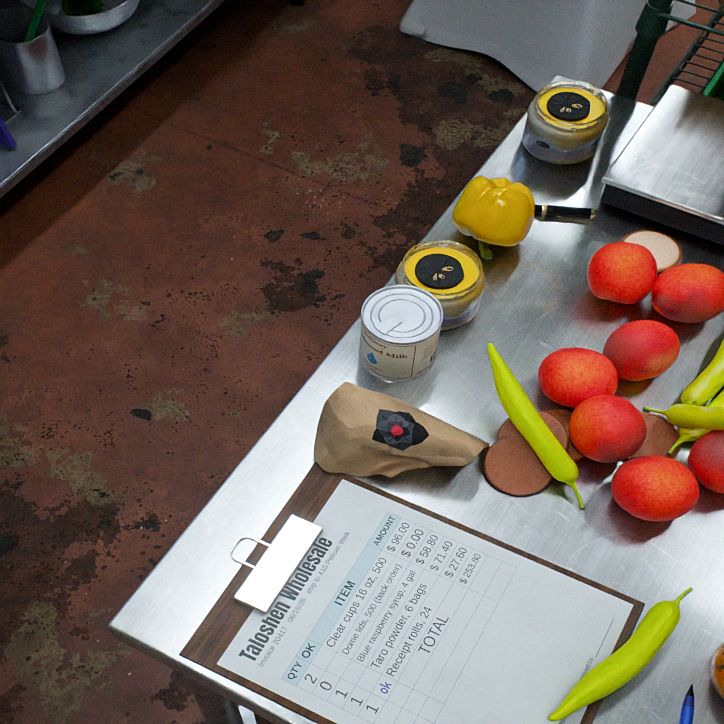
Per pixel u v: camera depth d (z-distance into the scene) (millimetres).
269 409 2045
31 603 1821
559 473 1000
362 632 936
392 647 929
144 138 2450
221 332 2146
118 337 2135
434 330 1027
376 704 902
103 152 2422
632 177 1187
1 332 2136
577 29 2394
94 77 2189
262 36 2655
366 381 1088
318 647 928
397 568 970
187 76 2569
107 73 2196
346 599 952
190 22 2301
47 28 2061
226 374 2089
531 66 2520
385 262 2258
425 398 1078
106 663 1765
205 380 2080
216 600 954
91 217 2312
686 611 957
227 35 2654
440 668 920
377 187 2379
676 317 1109
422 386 1086
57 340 2128
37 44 2055
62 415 2030
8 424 2017
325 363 1100
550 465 1001
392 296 1054
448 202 2357
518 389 1010
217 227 2304
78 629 1796
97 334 2138
